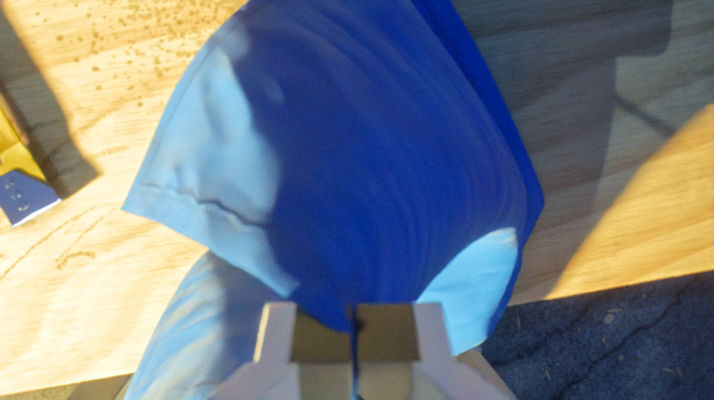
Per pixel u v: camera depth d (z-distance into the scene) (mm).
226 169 136
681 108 247
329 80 151
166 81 230
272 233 113
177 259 238
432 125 157
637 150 248
